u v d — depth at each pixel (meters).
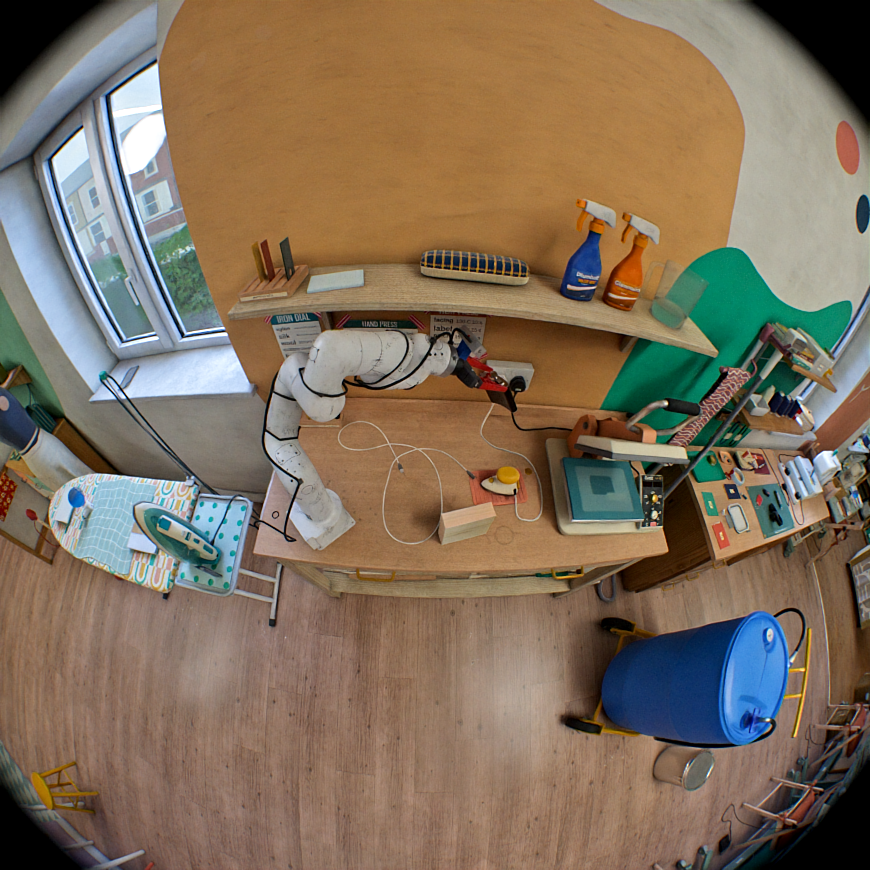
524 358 0.886
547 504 0.871
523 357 0.883
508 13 0.166
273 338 0.832
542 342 0.834
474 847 0.602
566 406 1.045
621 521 0.738
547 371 0.921
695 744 0.485
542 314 0.547
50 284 0.543
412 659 1.294
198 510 0.804
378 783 0.869
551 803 0.748
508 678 1.228
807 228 0.274
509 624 1.403
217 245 0.575
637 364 0.861
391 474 0.922
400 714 1.116
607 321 0.550
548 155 0.428
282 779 0.812
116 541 0.680
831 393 0.855
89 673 0.827
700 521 0.964
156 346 1.064
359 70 0.290
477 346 0.628
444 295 0.561
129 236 0.642
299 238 0.596
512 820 0.706
